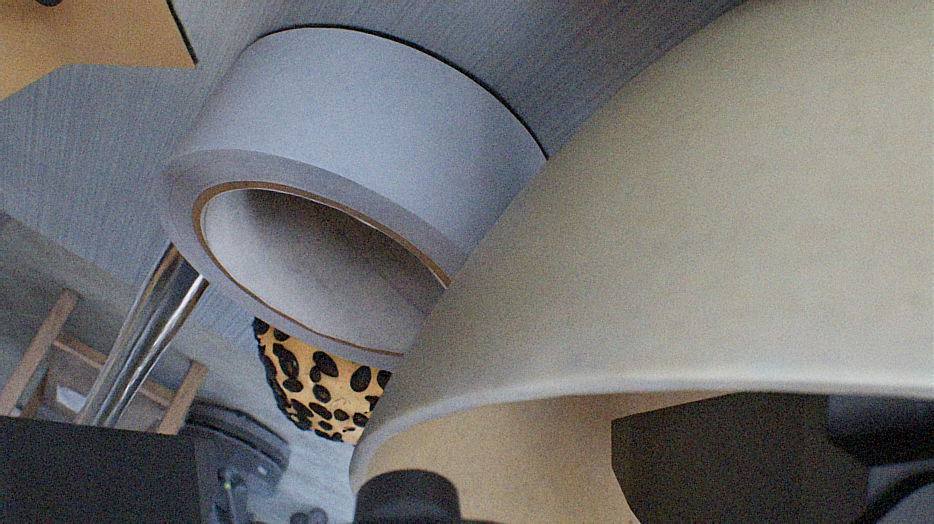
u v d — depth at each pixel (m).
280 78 0.219
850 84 0.079
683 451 0.136
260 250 0.280
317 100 0.211
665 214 0.079
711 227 0.074
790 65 0.088
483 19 0.207
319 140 0.205
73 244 0.425
